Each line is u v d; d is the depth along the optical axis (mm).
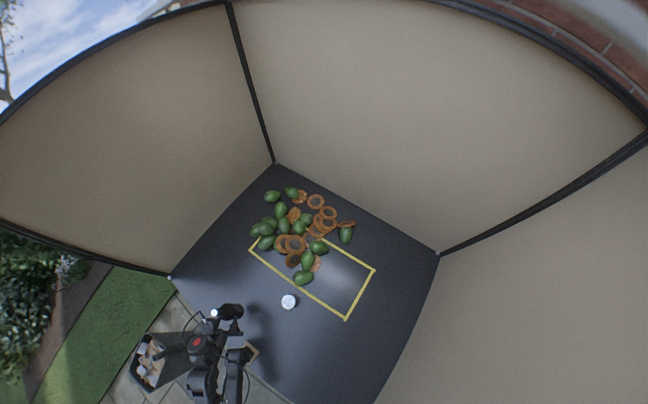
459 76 283
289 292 759
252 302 732
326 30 358
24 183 168
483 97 281
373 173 706
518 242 373
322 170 913
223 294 744
